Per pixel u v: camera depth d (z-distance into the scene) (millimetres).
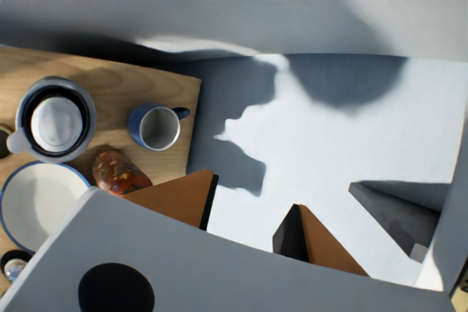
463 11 111
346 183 318
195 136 616
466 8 107
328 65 344
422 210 213
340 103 329
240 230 476
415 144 247
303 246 64
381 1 148
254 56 468
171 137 475
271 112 430
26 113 281
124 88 475
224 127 530
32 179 399
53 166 413
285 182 400
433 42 175
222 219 520
